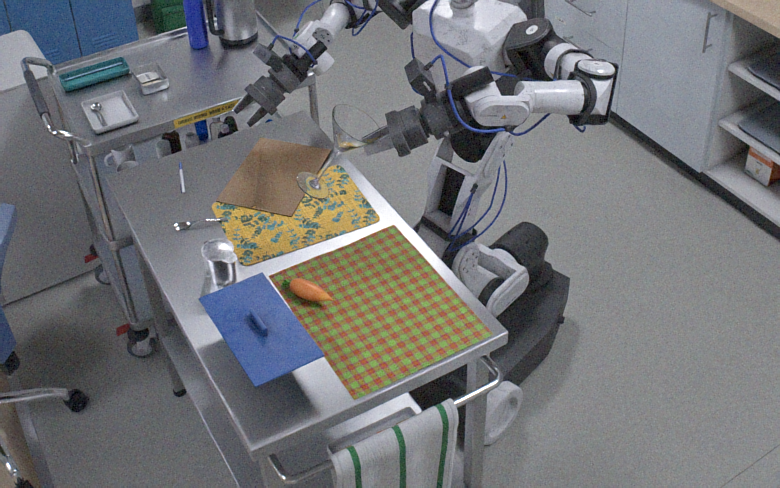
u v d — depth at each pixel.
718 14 3.261
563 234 3.464
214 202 2.363
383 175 3.840
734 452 2.544
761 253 3.282
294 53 2.536
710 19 3.304
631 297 3.150
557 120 4.114
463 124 1.828
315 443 2.373
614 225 3.487
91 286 3.319
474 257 2.564
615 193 3.652
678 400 2.739
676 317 3.049
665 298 3.132
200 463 2.634
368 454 1.764
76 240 3.290
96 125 2.645
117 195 2.398
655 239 3.400
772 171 3.405
